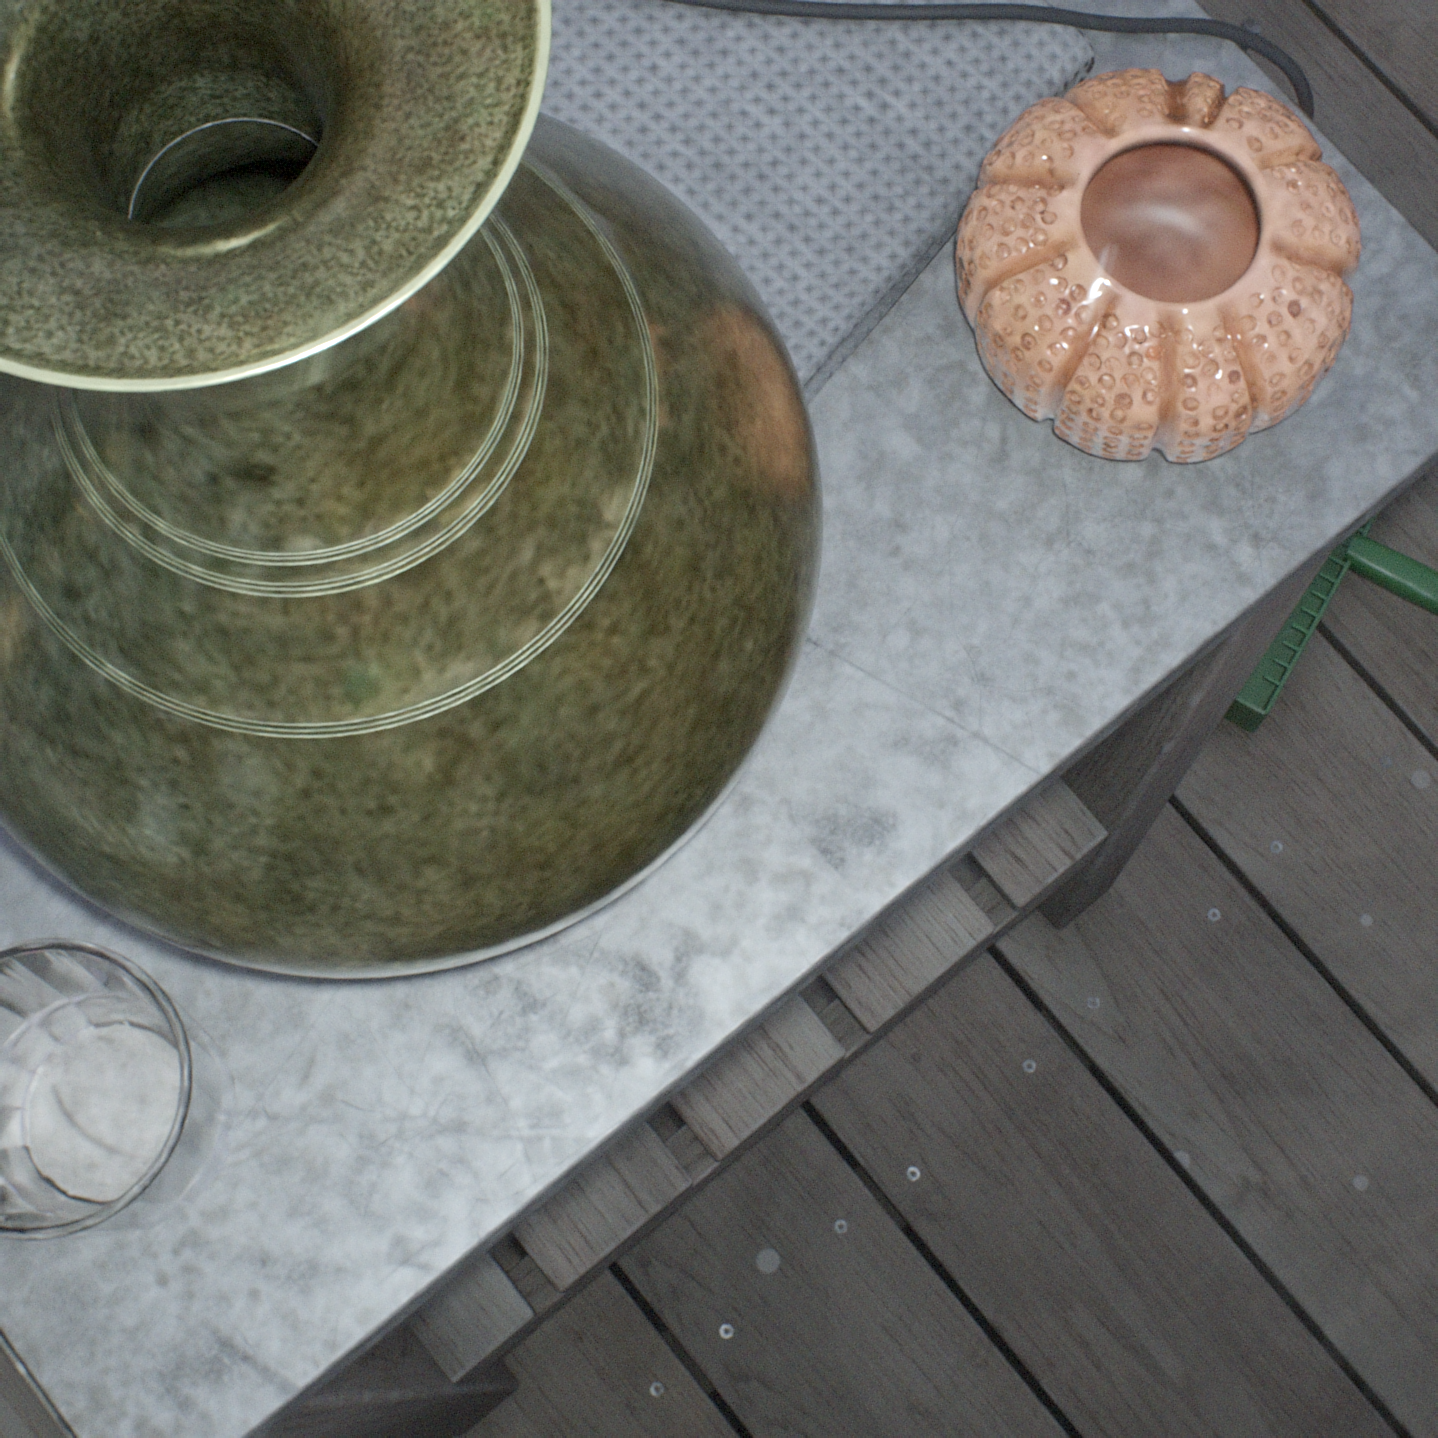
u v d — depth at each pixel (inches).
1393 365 30.17
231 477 19.89
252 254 15.86
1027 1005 62.52
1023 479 29.72
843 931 28.22
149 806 22.32
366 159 16.11
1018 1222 61.08
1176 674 29.50
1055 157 27.88
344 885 22.69
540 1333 60.26
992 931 51.25
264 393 19.08
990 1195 61.25
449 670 21.46
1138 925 63.10
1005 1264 60.80
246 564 20.48
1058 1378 60.10
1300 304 27.57
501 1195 27.39
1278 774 64.22
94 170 17.52
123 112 17.90
